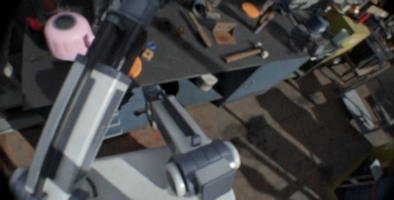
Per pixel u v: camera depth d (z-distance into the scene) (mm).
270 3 1329
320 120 2468
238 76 1580
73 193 319
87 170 354
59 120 268
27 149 1278
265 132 2075
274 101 2328
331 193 1918
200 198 400
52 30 607
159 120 561
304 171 2022
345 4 1918
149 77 887
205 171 395
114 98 335
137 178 511
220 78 1834
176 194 399
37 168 283
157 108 586
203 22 1184
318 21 1722
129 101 1013
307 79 2760
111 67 316
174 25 1090
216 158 422
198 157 415
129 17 320
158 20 1067
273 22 1465
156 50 969
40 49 765
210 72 1023
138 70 859
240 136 1950
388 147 2258
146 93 717
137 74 865
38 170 283
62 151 289
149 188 510
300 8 2106
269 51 1275
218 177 383
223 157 428
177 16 1132
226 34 1192
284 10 1584
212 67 1043
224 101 1866
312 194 1926
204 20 1196
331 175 2127
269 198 1755
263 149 1973
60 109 293
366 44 2688
